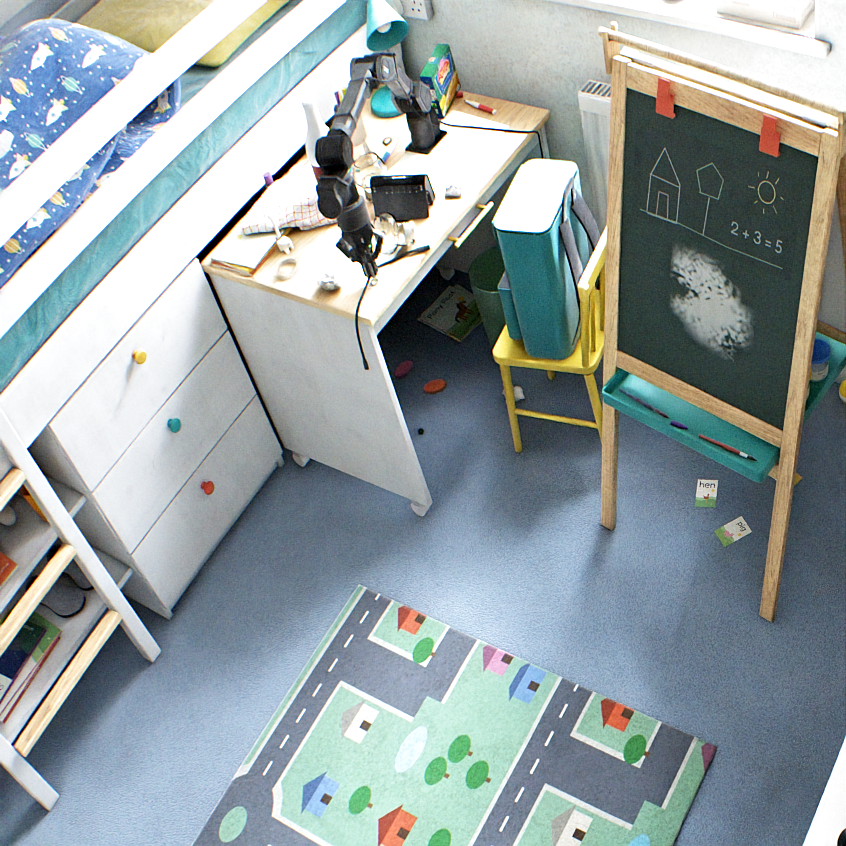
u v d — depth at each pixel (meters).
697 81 2.087
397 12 2.767
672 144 2.167
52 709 2.370
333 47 2.698
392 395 2.566
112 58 2.128
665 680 2.640
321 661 2.675
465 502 2.946
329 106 2.728
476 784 2.497
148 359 2.417
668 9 2.487
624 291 2.440
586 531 2.883
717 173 2.145
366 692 2.630
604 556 2.839
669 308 2.394
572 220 2.588
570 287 2.654
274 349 2.644
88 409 2.284
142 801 2.486
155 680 2.667
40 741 2.576
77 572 2.553
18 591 2.579
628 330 2.494
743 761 2.523
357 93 2.242
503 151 2.685
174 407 2.546
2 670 2.421
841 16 2.329
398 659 2.677
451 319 3.320
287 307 2.480
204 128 2.350
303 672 2.659
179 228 2.381
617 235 2.360
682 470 2.987
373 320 2.373
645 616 2.738
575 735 2.556
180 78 2.460
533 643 2.703
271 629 2.742
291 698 2.620
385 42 2.640
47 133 2.042
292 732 2.570
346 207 2.275
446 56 2.720
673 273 2.338
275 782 2.502
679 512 2.910
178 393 2.545
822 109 1.932
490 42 2.790
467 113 2.791
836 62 2.421
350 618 2.742
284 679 2.662
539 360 2.749
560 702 2.602
